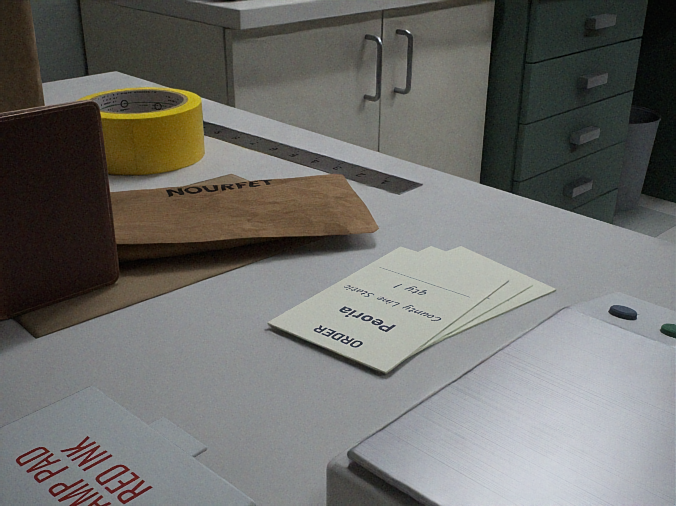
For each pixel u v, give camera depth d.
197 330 0.439
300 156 0.709
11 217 0.429
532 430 0.296
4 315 0.444
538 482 0.270
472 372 0.330
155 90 0.728
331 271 0.506
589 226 0.574
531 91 1.752
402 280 0.487
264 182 0.601
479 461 0.280
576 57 1.838
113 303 0.464
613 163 2.127
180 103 0.686
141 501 0.295
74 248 0.460
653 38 2.625
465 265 0.509
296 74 1.385
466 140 1.786
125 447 0.323
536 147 1.836
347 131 1.515
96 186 0.457
